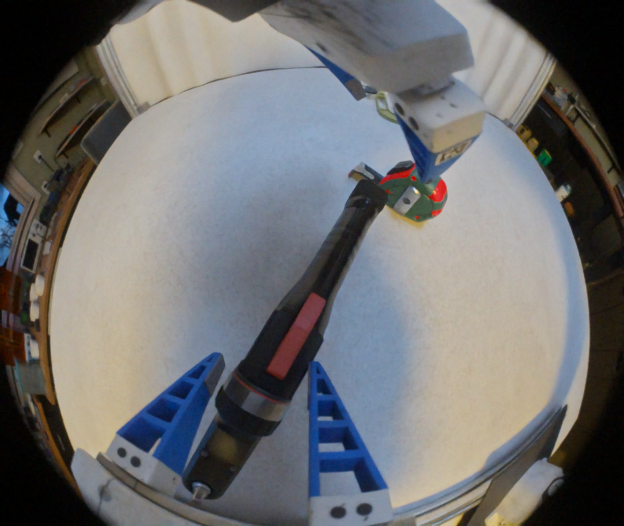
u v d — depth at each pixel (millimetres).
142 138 315
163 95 389
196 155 271
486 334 191
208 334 191
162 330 189
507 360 178
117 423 139
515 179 291
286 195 241
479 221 240
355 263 215
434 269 215
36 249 311
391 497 128
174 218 233
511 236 236
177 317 195
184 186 250
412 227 231
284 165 257
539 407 140
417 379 179
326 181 248
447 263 218
